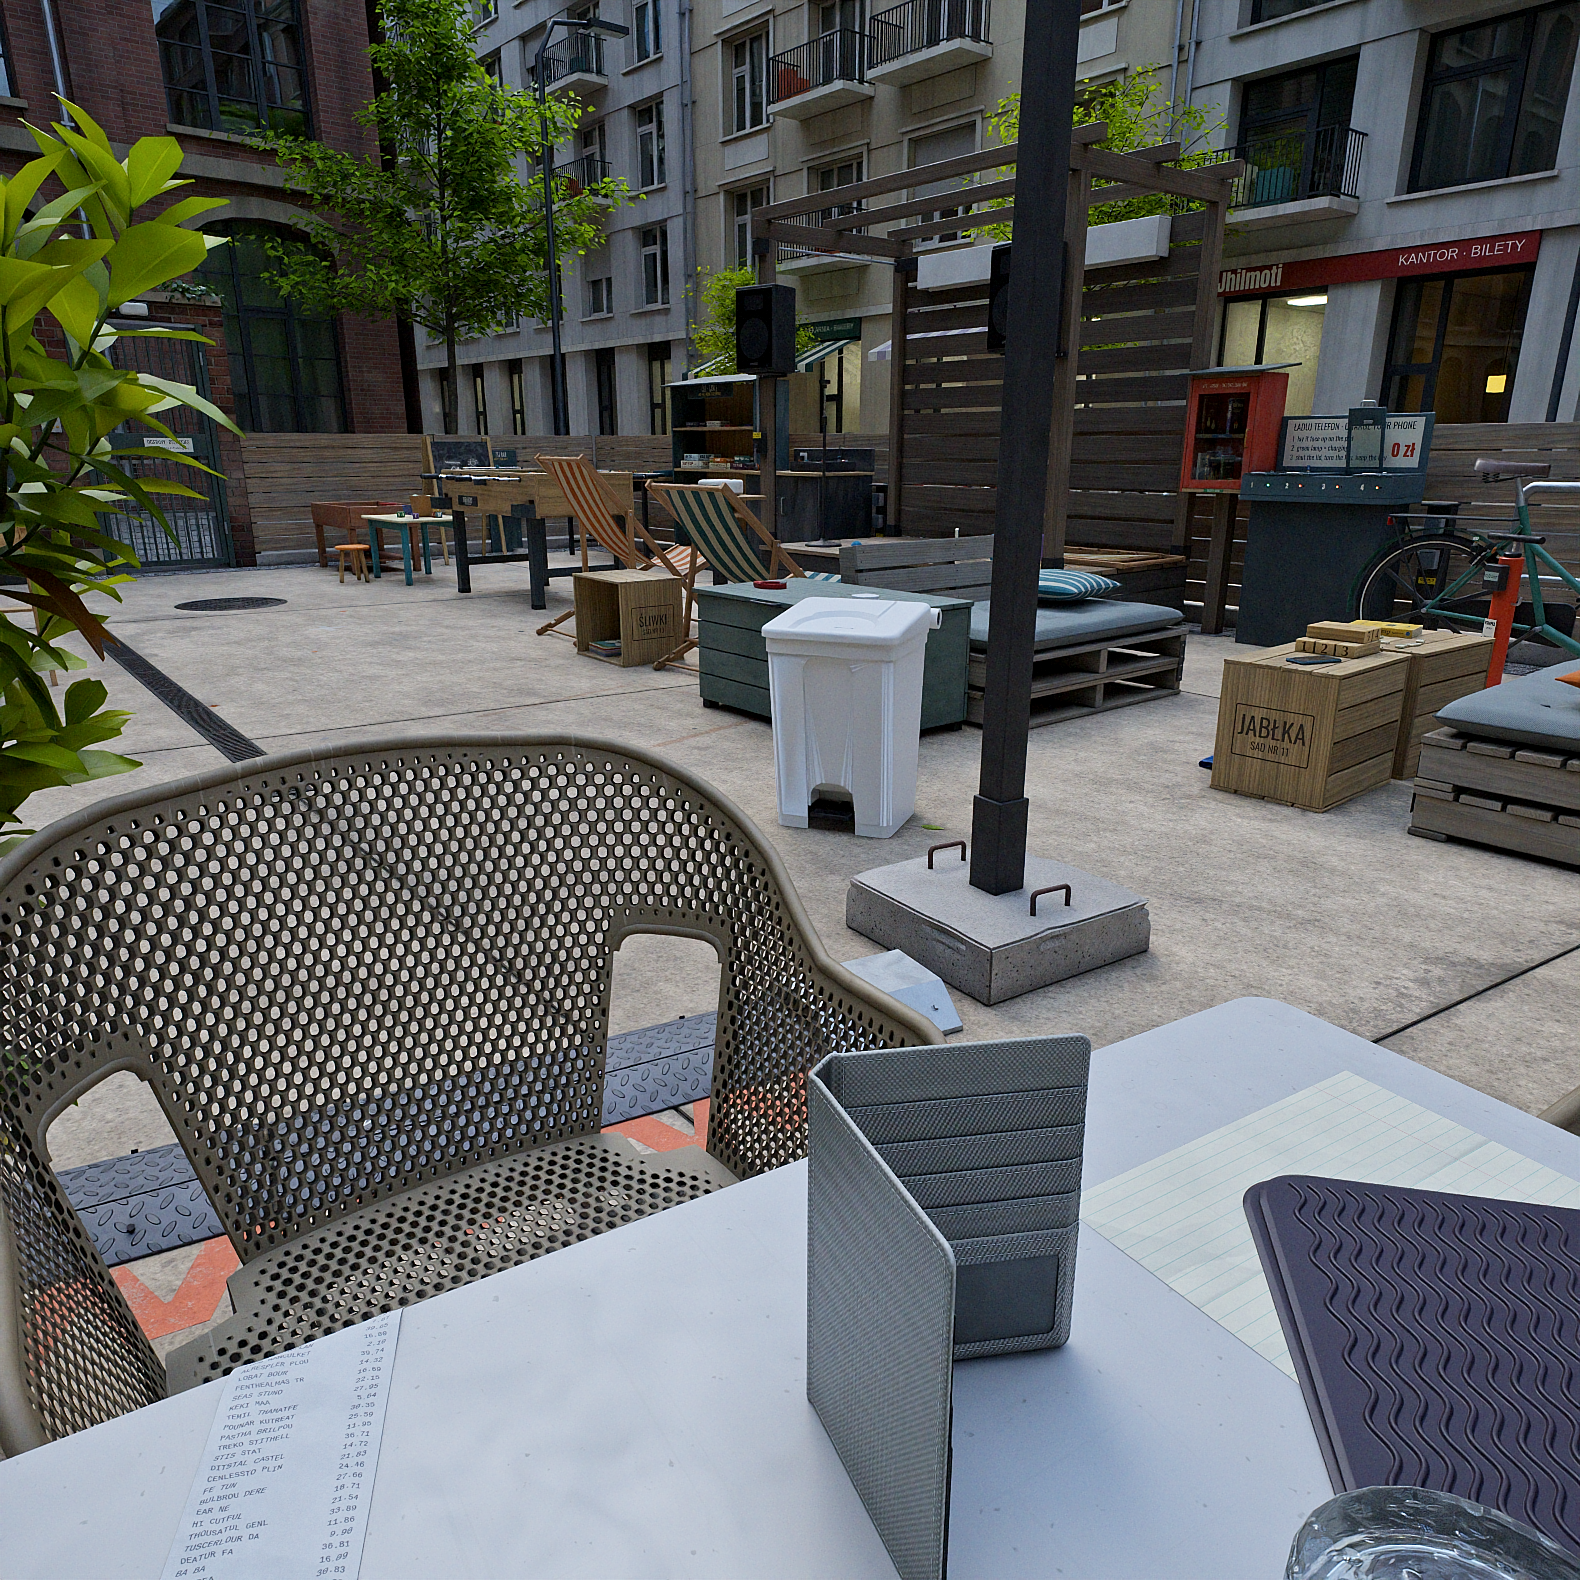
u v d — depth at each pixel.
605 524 6.335
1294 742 3.424
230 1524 0.353
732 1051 1.011
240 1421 0.390
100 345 1.002
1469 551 5.015
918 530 8.672
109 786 3.674
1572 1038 2.123
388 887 0.973
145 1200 1.601
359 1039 0.954
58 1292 0.687
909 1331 0.310
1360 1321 0.426
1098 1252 0.470
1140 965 2.412
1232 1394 0.401
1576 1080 1.984
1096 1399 0.399
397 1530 0.352
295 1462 0.373
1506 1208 0.490
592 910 1.050
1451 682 3.784
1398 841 3.167
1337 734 3.361
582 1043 1.054
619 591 5.536
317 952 0.938
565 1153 1.021
